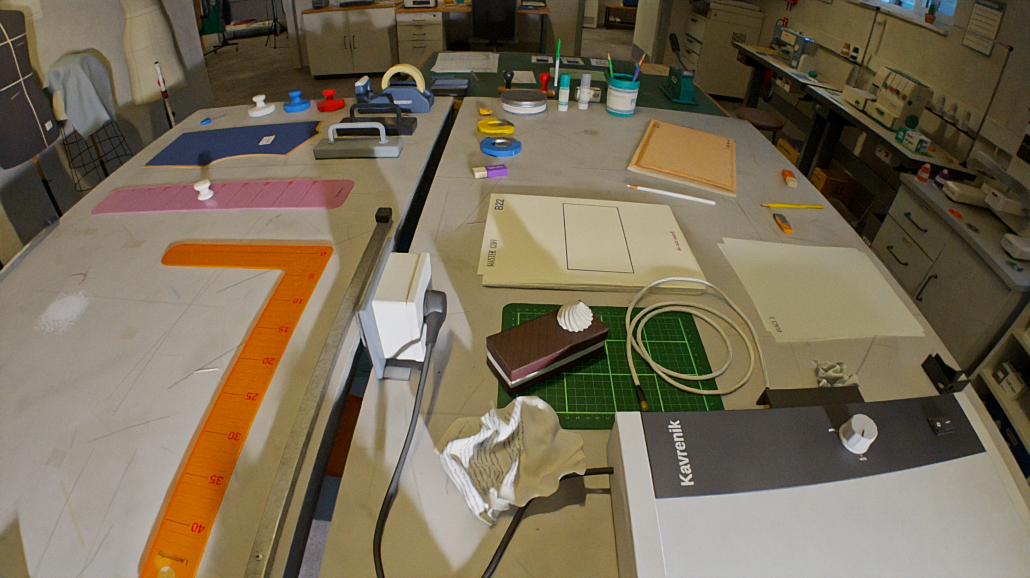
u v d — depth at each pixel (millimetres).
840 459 336
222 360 471
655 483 327
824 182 2604
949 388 454
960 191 1415
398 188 779
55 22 1623
